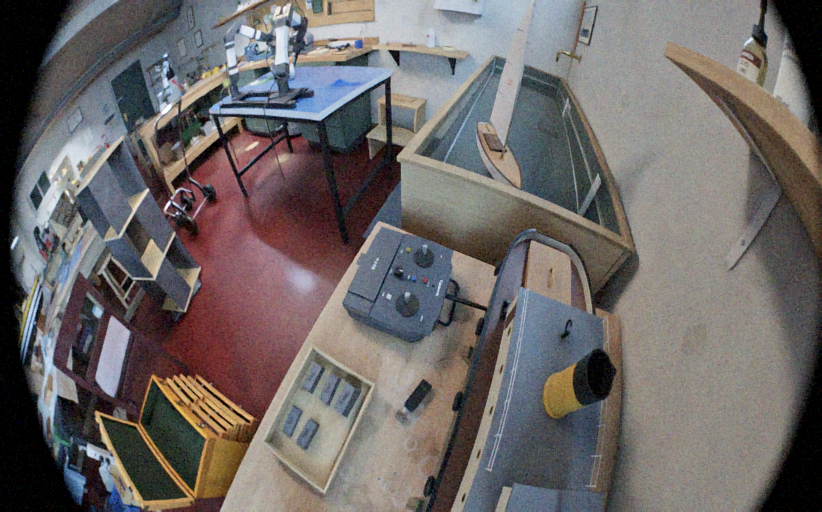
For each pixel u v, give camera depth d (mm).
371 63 1896
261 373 992
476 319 414
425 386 335
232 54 935
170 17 1537
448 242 617
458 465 192
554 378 182
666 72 288
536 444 158
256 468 228
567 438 157
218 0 1598
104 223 506
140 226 846
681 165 268
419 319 367
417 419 312
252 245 1474
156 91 1327
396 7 1472
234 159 2171
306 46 1627
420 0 1380
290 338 1130
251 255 1423
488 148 666
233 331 1096
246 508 181
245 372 976
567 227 437
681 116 257
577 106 926
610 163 619
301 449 262
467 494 144
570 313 235
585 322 228
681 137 264
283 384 320
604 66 695
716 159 165
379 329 390
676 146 283
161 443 406
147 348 854
